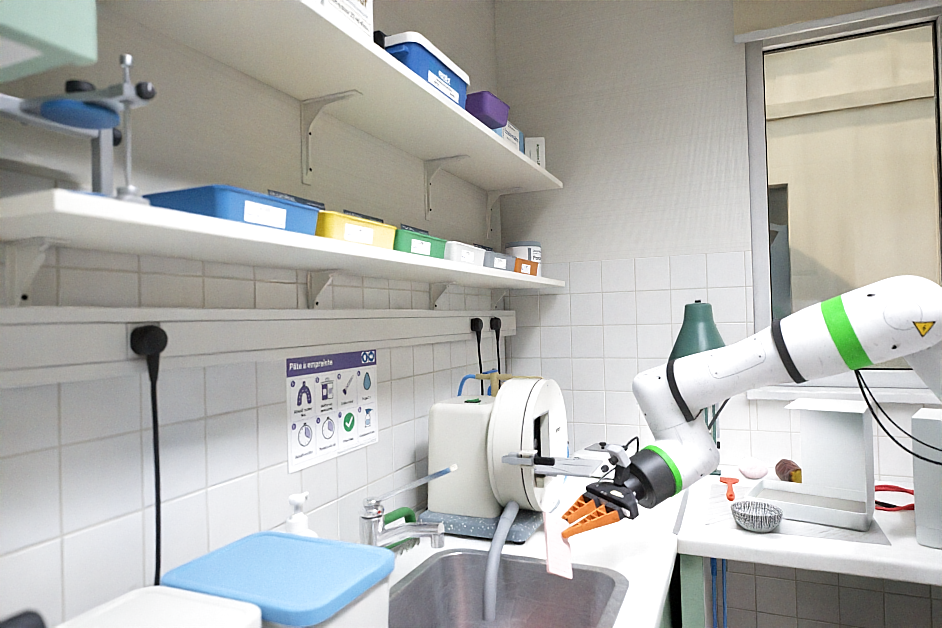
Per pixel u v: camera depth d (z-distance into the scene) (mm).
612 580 1094
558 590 1155
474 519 1339
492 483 1305
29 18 397
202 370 923
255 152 1051
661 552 1217
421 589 1135
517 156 1607
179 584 737
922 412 1276
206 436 928
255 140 1052
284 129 1121
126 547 801
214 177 966
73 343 696
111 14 813
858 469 1456
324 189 1225
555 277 2055
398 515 1251
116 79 816
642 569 1138
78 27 427
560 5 2059
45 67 458
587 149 2020
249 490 1005
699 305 1394
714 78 1863
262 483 1032
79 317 703
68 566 732
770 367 1049
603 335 1991
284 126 1121
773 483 1571
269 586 730
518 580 1188
